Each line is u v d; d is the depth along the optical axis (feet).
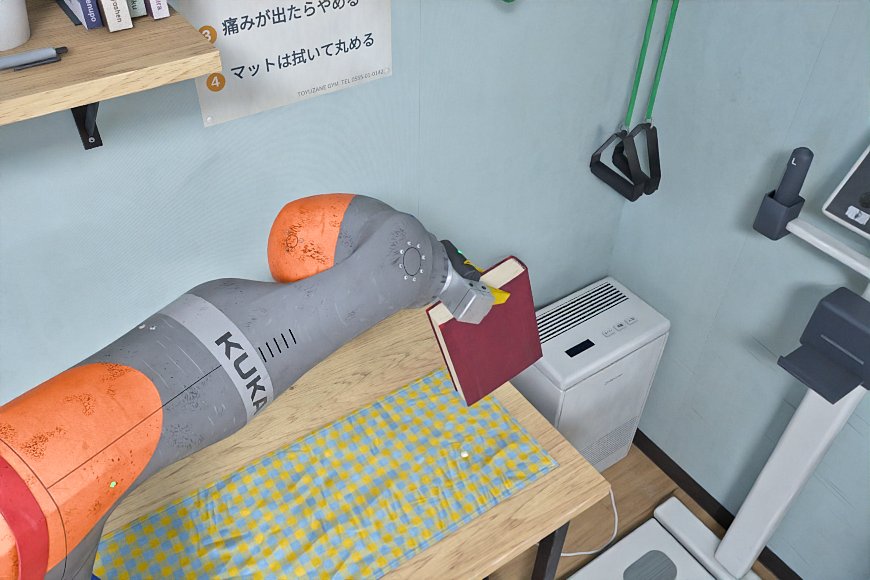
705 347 5.420
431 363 4.096
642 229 5.511
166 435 1.920
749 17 4.153
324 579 3.144
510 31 3.913
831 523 5.038
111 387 1.861
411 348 4.179
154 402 1.911
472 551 3.261
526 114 4.363
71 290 3.292
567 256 5.540
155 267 3.478
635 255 5.682
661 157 5.089
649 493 6.220
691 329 5.472
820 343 3.776
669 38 4.336
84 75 2.053
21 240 3.026
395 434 3.721
